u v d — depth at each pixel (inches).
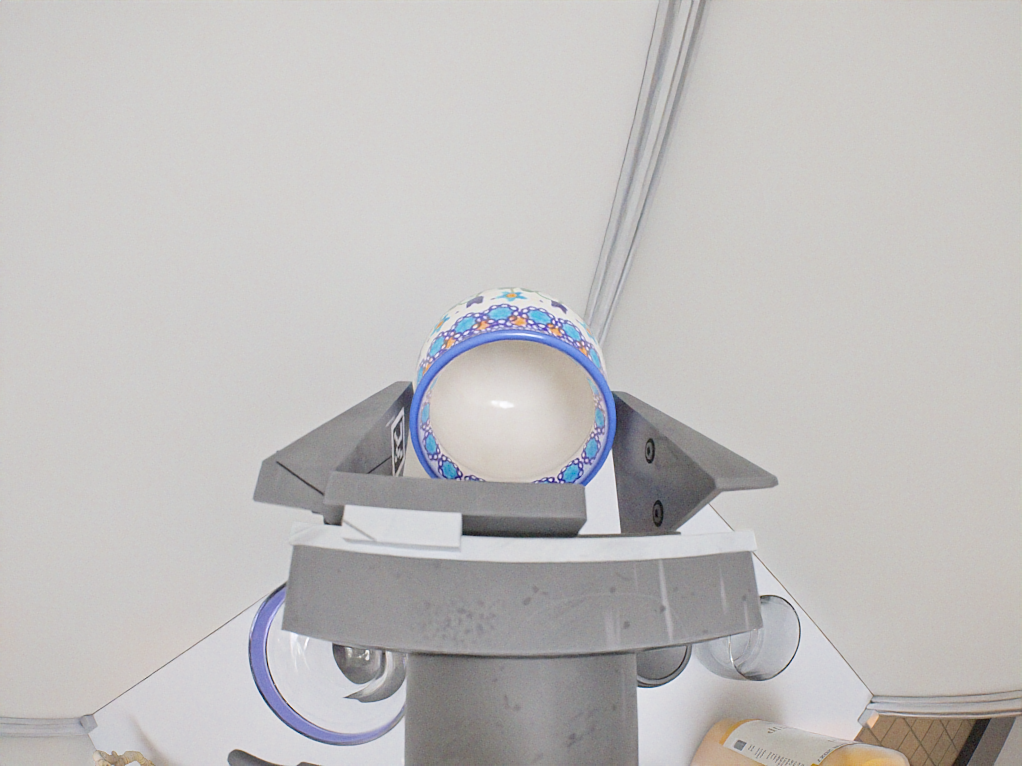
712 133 8.15
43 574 5.05
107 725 9.88
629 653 3.30
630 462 6.12
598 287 14.12
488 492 3.29
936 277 5.49
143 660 10.78
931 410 6.83
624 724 2.81
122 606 8.05
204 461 7.57
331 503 3.12
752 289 9.97
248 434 8.10
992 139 2.97
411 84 5.09
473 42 5.07
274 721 12.18
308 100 4.31
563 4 5.23
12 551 4.06
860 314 7.60
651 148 8.99
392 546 3.10
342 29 3.78
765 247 8.92
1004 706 4.48
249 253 5.41
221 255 5.07
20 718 5.12
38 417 3.82
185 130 3.43
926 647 8.80
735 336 11.37
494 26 5.01
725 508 16.40
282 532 12.10
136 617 8.89
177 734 10.87
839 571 11.96
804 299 8.76
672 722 12.96
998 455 5.32
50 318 3.34
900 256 6.04
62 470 4.65
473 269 9.52
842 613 12.64
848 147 5.74
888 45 3.65
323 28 3.62
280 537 12.24
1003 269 3.99
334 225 6.18
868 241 6.54
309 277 6.58
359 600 2.88
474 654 2.97
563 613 2.96
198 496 8.09
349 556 3.06
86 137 2.46
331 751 11.90
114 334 4.39
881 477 8.95
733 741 10.54
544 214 9.67
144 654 10.57
